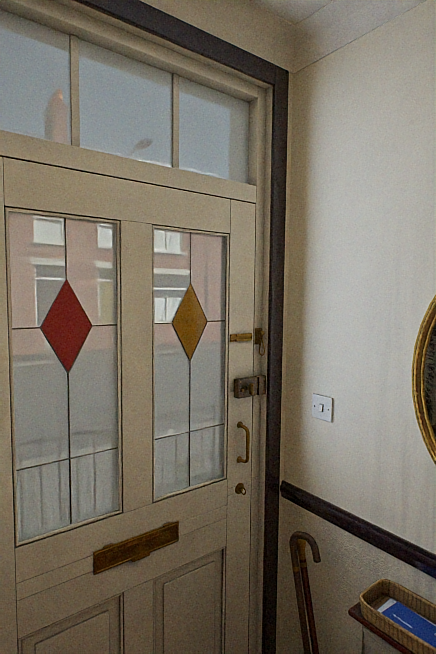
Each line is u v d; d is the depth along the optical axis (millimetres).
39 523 1135
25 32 1059
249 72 1378
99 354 1203
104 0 1077
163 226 1281
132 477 1274
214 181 1379
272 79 1439
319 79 1425
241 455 1538
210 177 1369
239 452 1531
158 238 1291
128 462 1262
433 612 1174
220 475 1509
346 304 1375
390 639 1116
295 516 1596
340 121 1365
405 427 1230
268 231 1506
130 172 1201
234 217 1440
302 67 1473
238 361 1497
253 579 1621
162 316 1319
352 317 1359
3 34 1030
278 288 1527
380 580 1273
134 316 1240
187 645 1457
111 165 1166
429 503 1183
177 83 1317
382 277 1269
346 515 1396
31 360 1093
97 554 1216
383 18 1226
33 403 1104
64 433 1159
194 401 1416
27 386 1092
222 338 1470
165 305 1323
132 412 1258
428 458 1180
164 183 1269
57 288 1120
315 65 1436
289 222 1560
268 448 1556
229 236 1439
